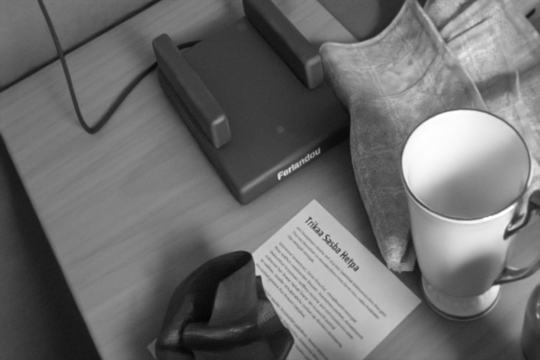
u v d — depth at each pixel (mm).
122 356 637
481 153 578
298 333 623
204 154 748
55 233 722
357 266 650
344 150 723
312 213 688
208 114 690
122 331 650
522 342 477
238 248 679
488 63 699
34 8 843
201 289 613
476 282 564
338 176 707
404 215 643
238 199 696
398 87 734
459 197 611
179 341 602
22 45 858
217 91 749
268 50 771
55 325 1109
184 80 720
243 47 779
